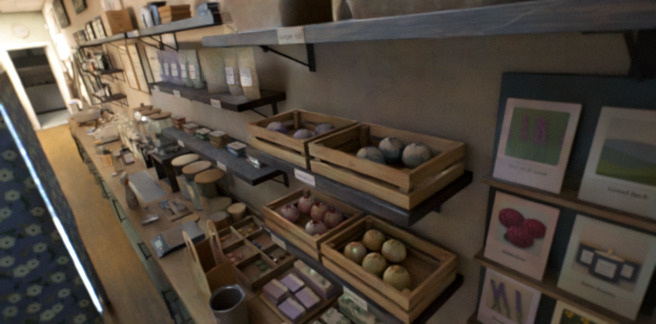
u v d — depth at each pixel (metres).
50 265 1.203
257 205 1.766
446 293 0.812
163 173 2.483
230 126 1.693
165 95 2.406
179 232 1.724
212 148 1.583
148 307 2.526
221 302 1.175
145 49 2.379
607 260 0.578
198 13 1.215
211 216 1.767
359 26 0.474
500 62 0.625
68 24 4.986
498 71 0.633
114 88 3.955
